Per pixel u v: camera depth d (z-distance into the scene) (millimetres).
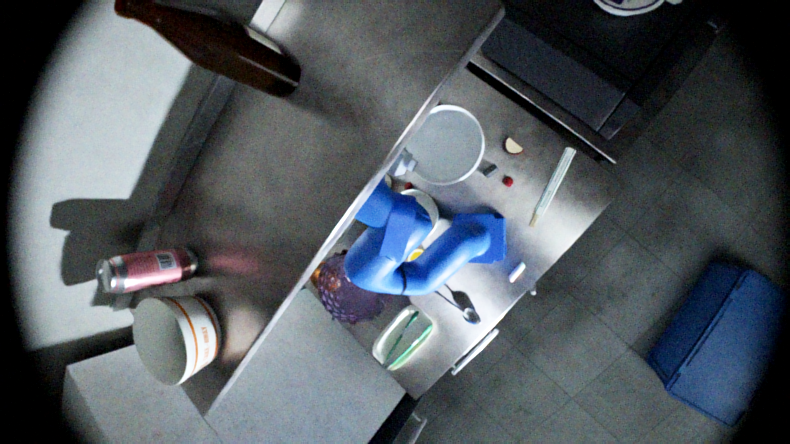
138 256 453
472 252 684
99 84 354
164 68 406
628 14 515
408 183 971
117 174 453
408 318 1012
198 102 481
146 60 381
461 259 679
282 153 470
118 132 414
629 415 1586
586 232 1630
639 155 1524
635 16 521
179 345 569
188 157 519
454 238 671
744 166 1351
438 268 685
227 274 520
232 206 509
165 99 437
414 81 396
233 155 503
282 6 459
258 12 439
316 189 453
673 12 497
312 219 457
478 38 372
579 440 1679
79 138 375
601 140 810
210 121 506
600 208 821
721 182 1397
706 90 1392
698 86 1404
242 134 495
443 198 962
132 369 620
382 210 491
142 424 553
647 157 1512
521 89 871
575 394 1680
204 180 529
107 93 369
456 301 965
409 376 1030
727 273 1271
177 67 419
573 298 1667
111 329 649
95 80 347
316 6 439
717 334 1181
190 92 459
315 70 444
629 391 1584
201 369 559
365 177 426
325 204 449
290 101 460
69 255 466
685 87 1426
